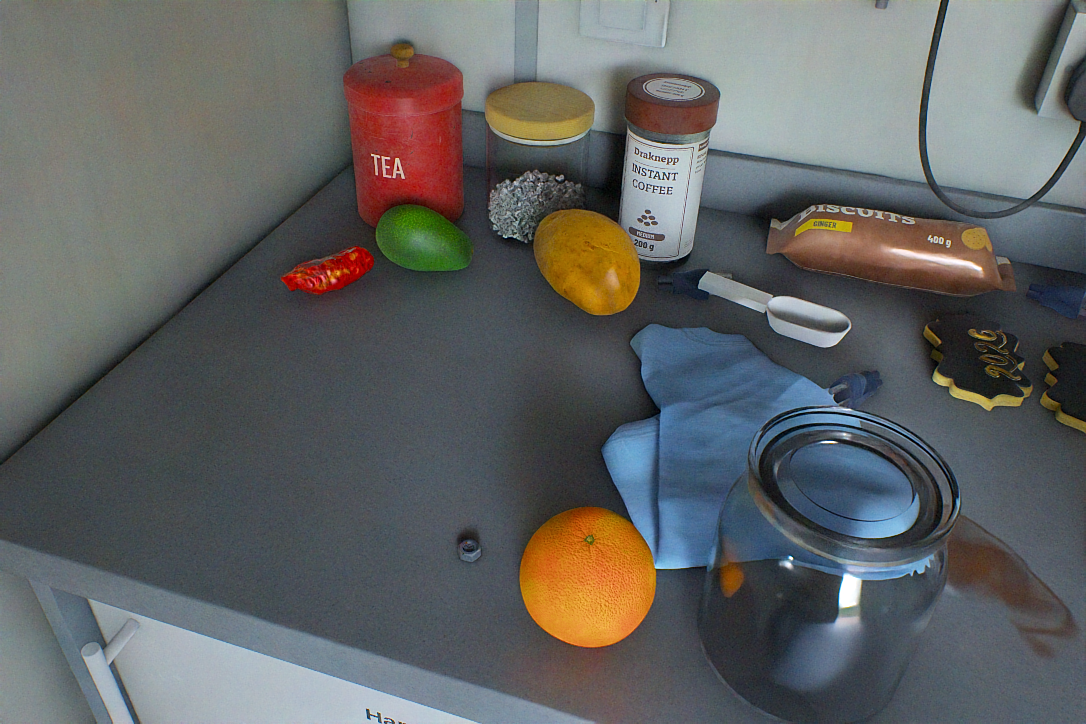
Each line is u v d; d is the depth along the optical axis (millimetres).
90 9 624
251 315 756
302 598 529
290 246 848
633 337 739
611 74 909
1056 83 754
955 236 788
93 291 685
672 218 802
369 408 667
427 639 510
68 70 617
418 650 504
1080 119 745
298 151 923
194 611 534
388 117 801
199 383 683
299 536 567
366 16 953
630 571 474
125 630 634
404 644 507
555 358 724
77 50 621
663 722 475
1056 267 865
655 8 848
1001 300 818
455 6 917
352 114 824
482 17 915
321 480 606
